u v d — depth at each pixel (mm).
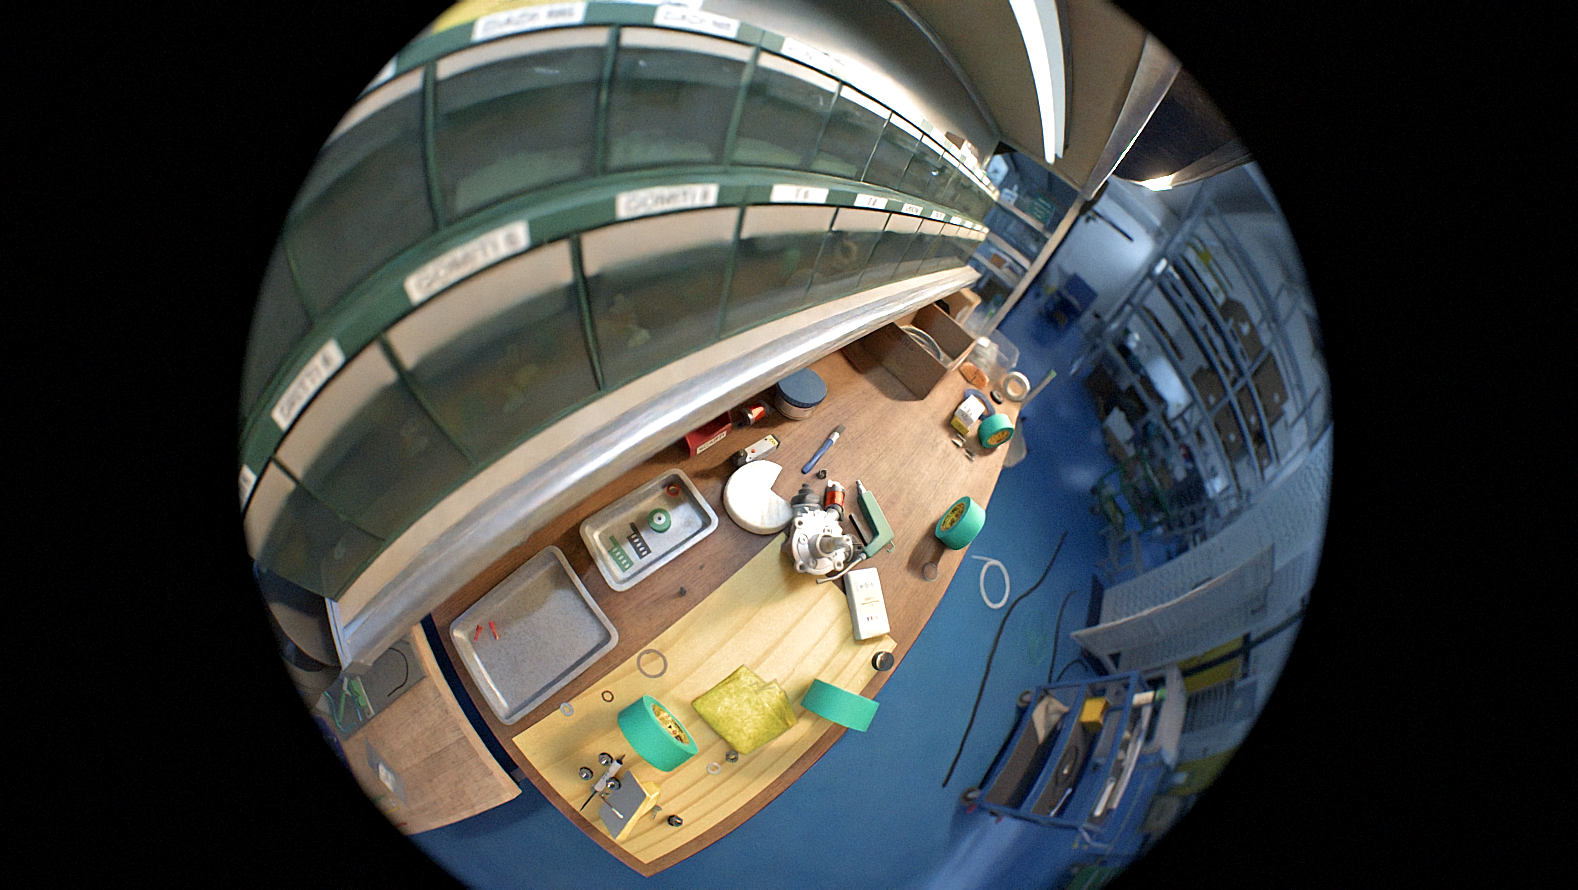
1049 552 1883
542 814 371
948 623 1420
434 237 87
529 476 237
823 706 339
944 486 742
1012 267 1418
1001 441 855
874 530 609
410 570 137
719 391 351
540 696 276
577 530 470
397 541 140
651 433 300
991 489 785
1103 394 4269
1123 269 6872
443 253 89
